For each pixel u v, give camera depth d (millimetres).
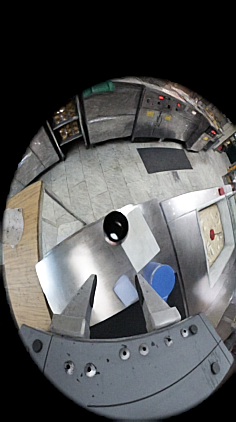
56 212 943
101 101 442
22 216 217
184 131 1159
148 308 68
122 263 324
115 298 316
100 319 298
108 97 429
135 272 337
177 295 389
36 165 579
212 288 485
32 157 450
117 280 319
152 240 356
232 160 2557
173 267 384
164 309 68
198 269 433
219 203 650
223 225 682
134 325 332
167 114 778
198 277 434
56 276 253
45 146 500
